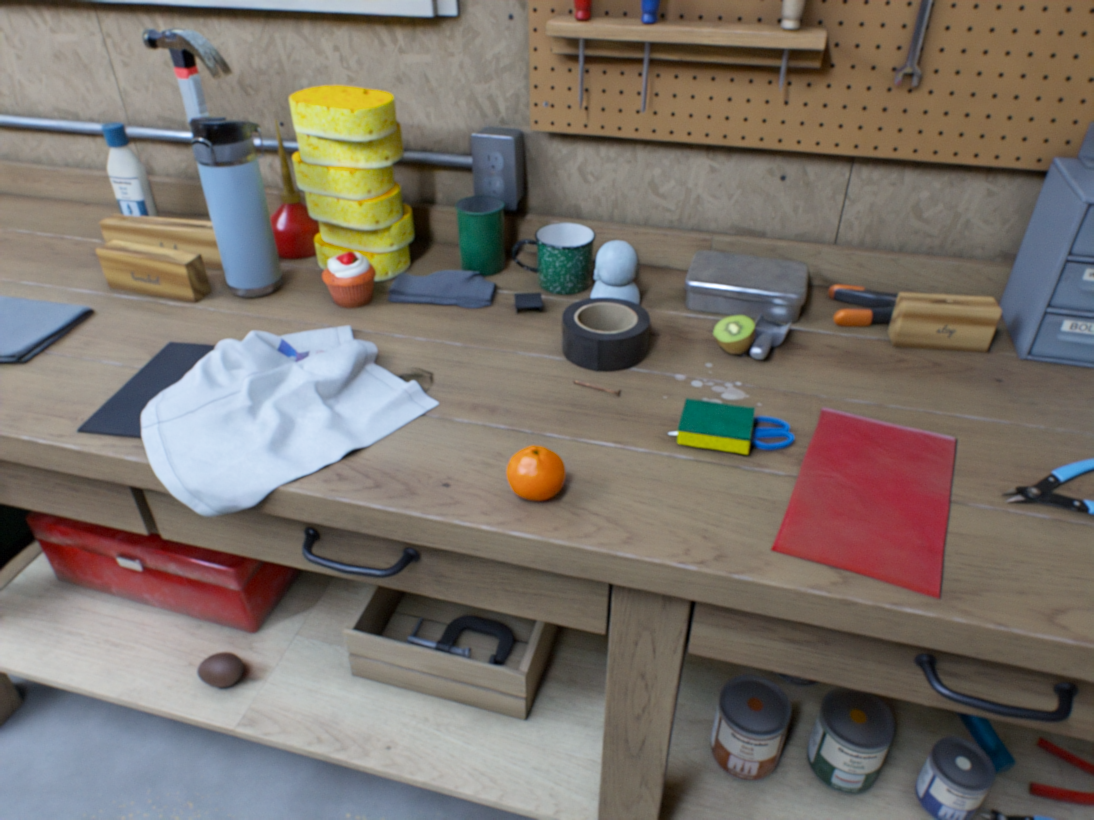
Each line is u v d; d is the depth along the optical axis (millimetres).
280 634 1479
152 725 1620
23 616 1515
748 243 1217
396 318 1146
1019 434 918
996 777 1248
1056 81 995
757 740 1178
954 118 1048
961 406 963
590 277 1211
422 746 1295
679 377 1018
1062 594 724
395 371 1032
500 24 1158
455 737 1307
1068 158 1031
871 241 1190
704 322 1133
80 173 1484
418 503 826
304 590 1565
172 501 998
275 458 870
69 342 1095
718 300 1139
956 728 1317
